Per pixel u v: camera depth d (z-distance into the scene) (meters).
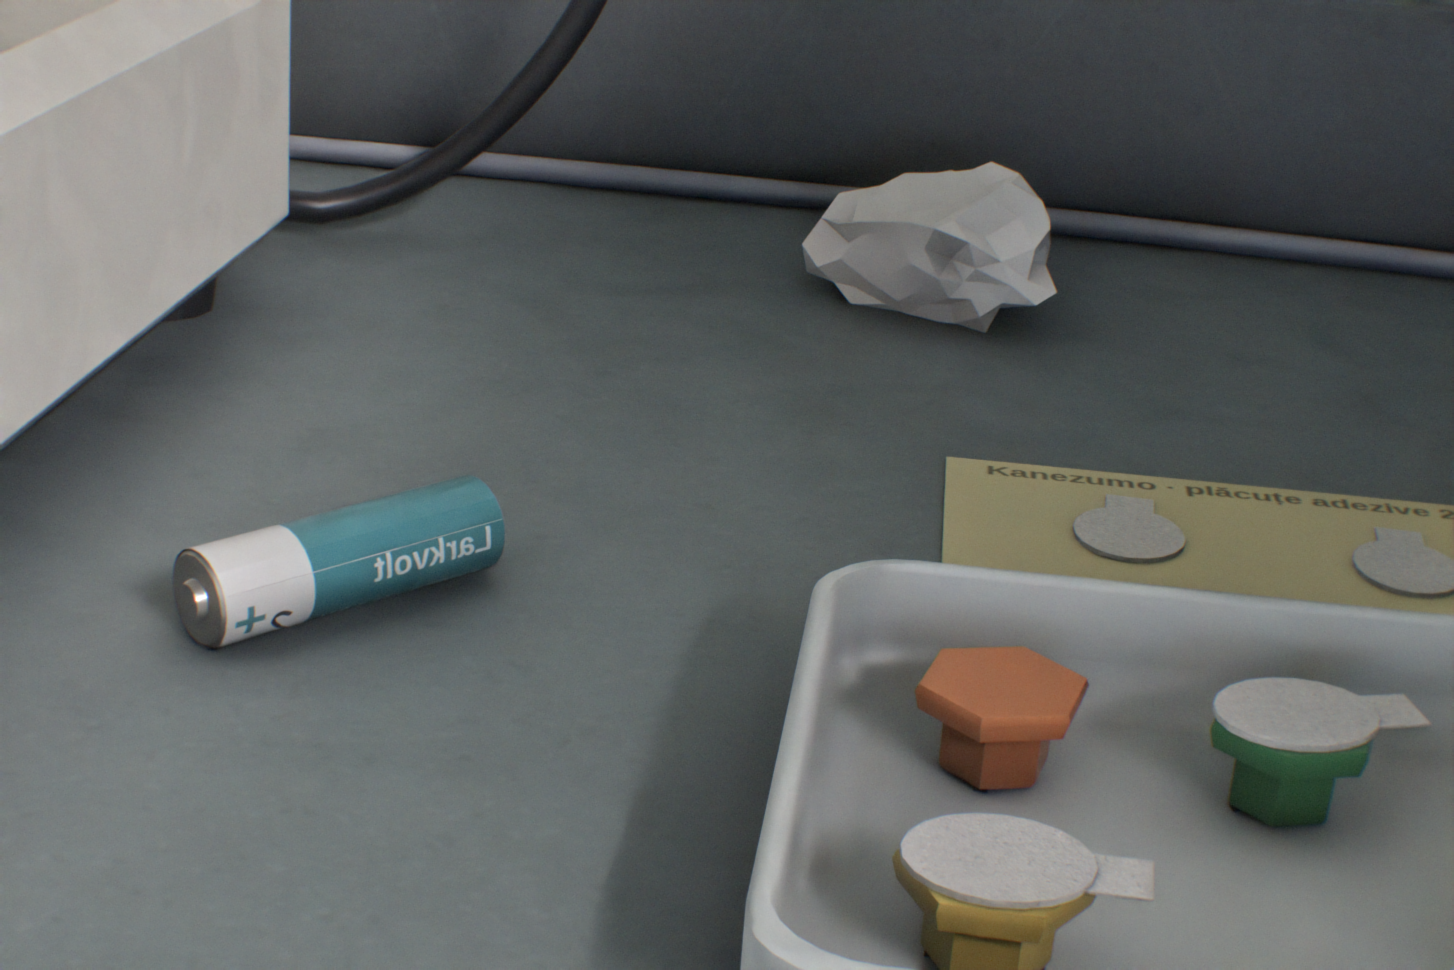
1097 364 0.451
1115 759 0.295
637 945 0.255
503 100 0.490
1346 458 0.411
